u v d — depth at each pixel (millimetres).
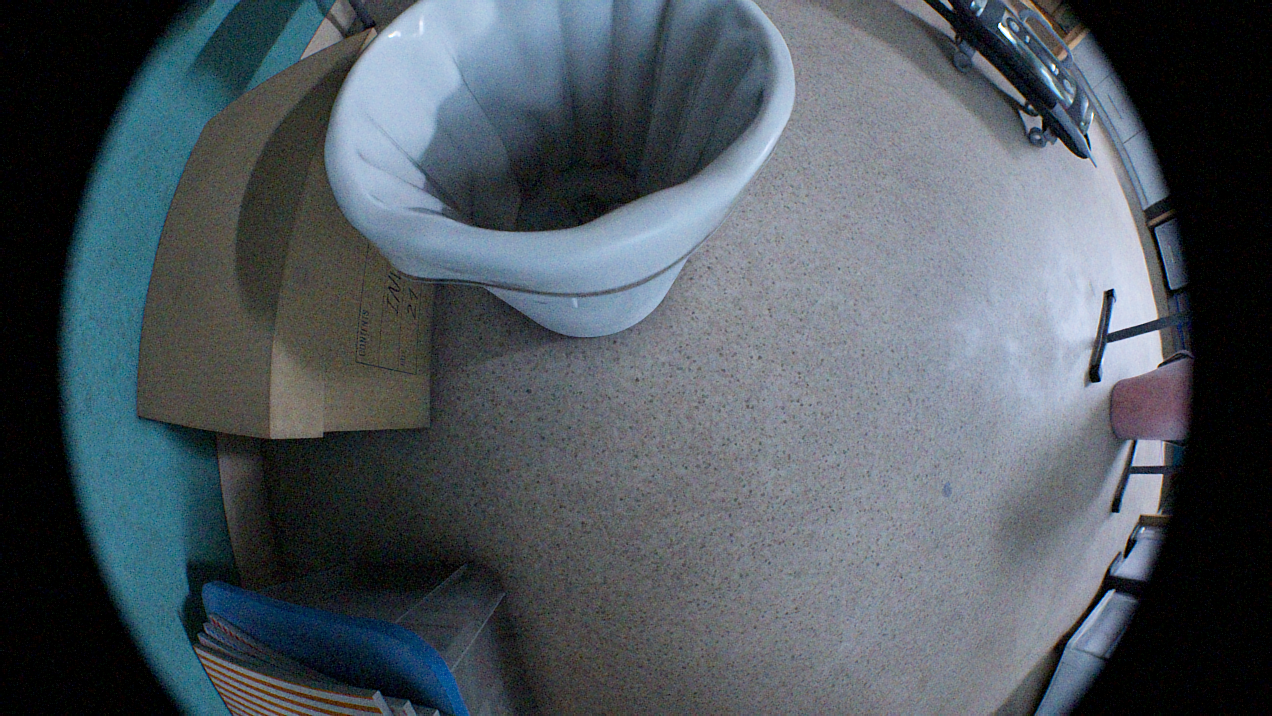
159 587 160
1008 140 531
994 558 414
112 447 148
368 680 185
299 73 239
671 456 445
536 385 456
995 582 407
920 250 483
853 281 474
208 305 205
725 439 447
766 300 470
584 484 440
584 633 414
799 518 433
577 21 245
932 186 500
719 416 451
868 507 434
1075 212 514
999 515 425
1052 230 500
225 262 210
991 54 429
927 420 448
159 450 237
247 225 214
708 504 437
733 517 435
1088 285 485
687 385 456
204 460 322
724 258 477
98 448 121
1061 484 426
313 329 243
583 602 420
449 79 237
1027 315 471
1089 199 528
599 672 405
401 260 165
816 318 467
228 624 177
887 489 436
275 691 141
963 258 483
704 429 449
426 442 446
